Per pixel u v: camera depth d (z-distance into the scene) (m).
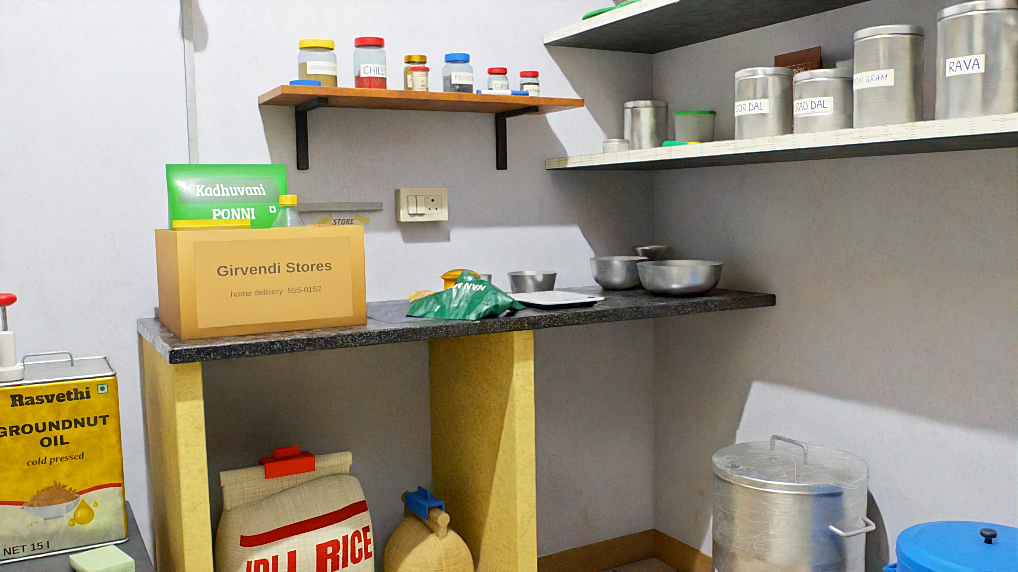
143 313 1.972
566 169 2.435
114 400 1.695
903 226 1.895
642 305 2.038
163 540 1.872
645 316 2.031
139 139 1.941
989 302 1.733
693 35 2.310
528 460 1.941
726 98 2.345
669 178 2.572
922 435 1.884
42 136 1.848
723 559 1.921
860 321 2.010
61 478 1.658
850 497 1.818
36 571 1.586
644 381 2.676
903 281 1.904
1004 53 1.387
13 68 1.812
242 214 1.845
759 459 1.930
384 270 2.245
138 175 1.946
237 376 2.084
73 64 1.866
